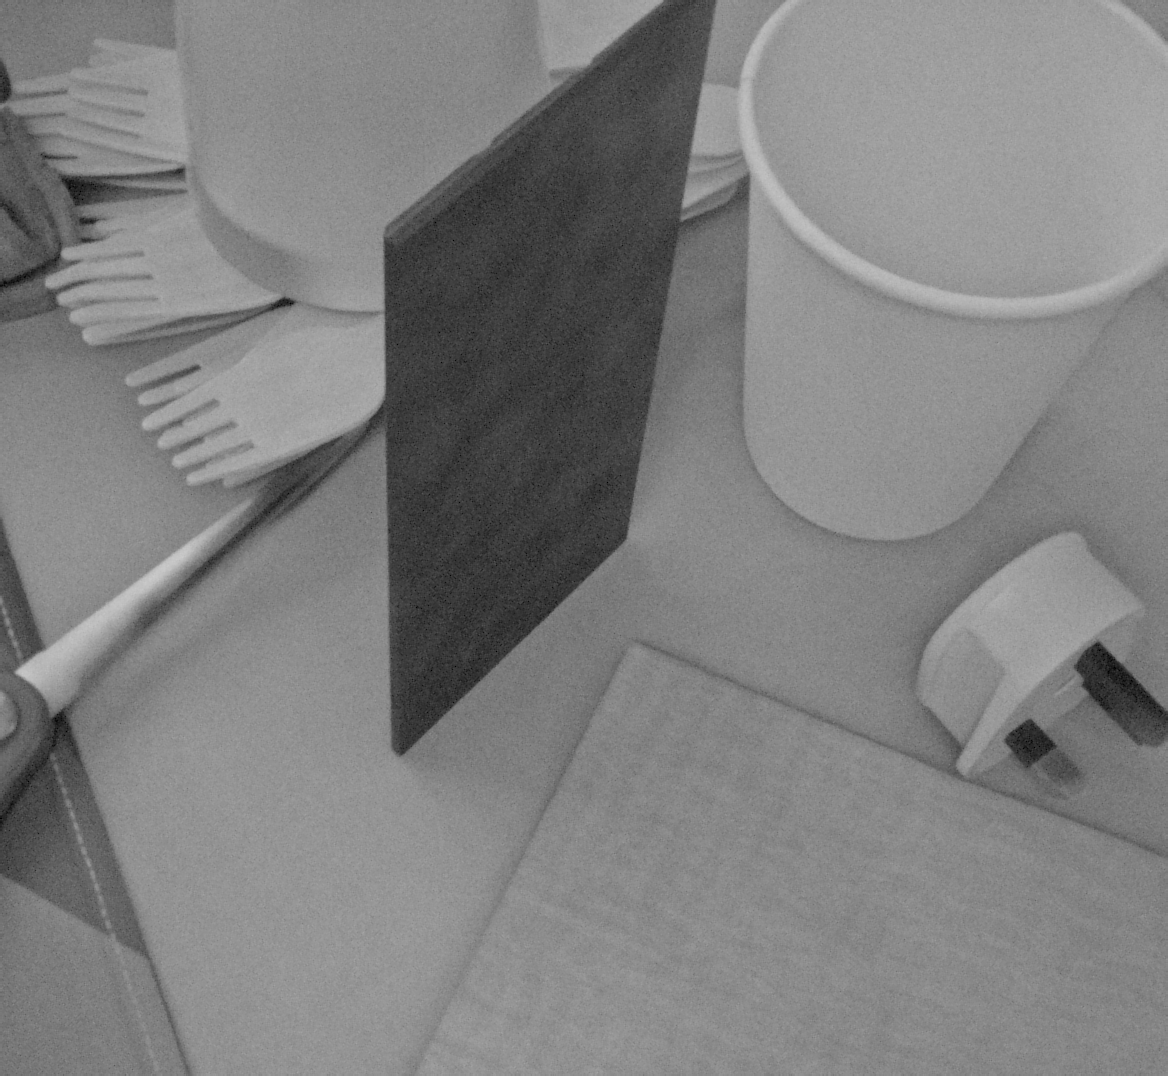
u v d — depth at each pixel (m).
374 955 0.442
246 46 0.432
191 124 0.470
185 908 0.444
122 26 0.559
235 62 0.437
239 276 0.494
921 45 0.456
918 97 0.468
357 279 0.477
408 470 0.370
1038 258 0.484
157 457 0.496
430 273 0.329
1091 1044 0.436
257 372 0.480
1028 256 0.486
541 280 0.364
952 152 0.479
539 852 0.450
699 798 0.459
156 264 0.492
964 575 0.495
